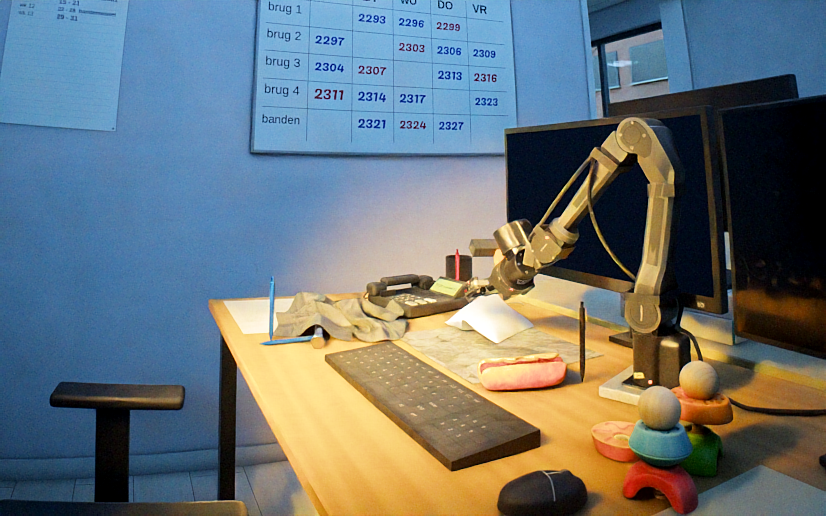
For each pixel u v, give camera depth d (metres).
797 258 0.634
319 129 2.141
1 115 1.781
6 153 1.758
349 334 1.141
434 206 2.229
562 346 1.015
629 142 0.859
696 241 0.808
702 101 1.192
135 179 1.883
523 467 0.585
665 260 0.787
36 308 1.658
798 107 0.666
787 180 0.667
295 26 2.218
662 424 0.504
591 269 1.010
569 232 0.936
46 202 1.762
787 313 0.632
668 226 0.795
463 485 0.554
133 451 1.627
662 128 0.864
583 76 2.664
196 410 1.732
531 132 1.248
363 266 2.068
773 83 1.027
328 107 2.176
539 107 2.527
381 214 2.147
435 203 2.234
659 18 5.218
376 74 2.280
